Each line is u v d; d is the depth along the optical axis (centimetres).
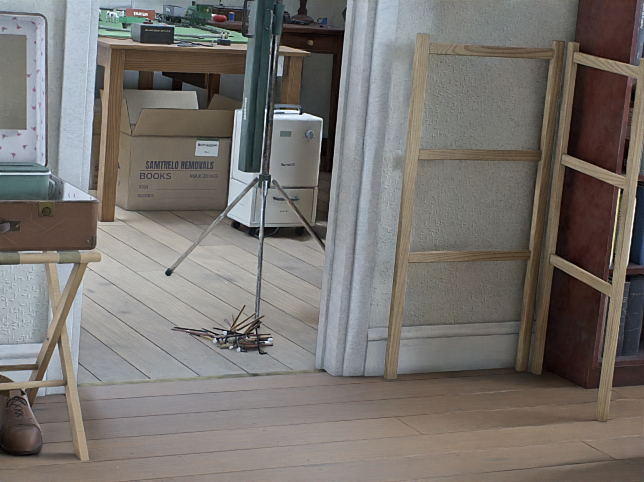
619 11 469.9
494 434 435.5
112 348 485.9
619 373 491.4
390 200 473.2
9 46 408.9
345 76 465.7
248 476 386.6
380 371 481.9
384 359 481.7
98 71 841.7
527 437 435.5
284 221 673.4
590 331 484.0
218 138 713.4
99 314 524.0
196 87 868.9
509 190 491.9
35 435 389.1
